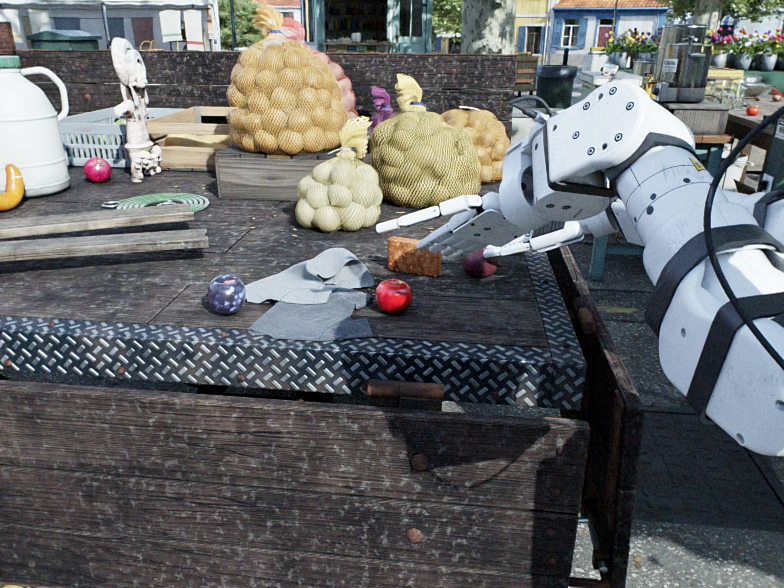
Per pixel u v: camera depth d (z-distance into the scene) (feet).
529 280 3.714
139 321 3.149
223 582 3.106
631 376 7.971
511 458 2.693
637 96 1.811
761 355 1.256
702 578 5.021
